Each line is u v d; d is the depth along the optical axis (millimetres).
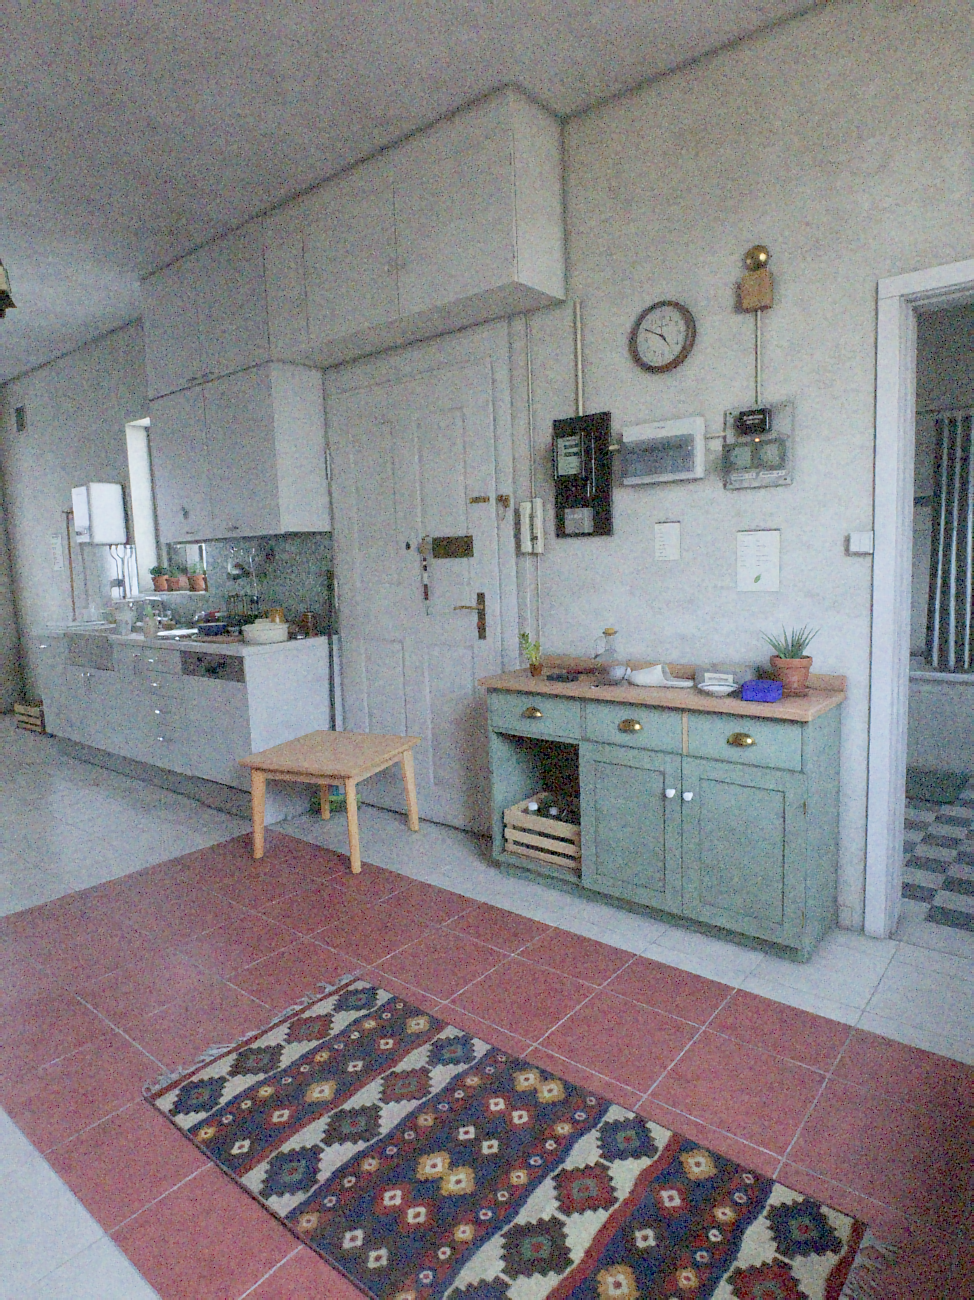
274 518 3809
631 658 2990
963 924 2568
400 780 3880
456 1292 1342
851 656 2471
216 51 2421
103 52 2397
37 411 6266
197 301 4025
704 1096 1816
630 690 2638
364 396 3722
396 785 3901
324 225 3336
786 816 2303
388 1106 1813
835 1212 1475
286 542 4304
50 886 3156
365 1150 1678
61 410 5973
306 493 3890
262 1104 1836
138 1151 1703
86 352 5596
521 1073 1917
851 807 2525
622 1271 1371
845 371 2384
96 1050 2069
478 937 2620
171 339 4229
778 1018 2104
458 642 3514
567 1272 1374
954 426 4029
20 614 7011
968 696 4095
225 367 3930
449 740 3628
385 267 3092
